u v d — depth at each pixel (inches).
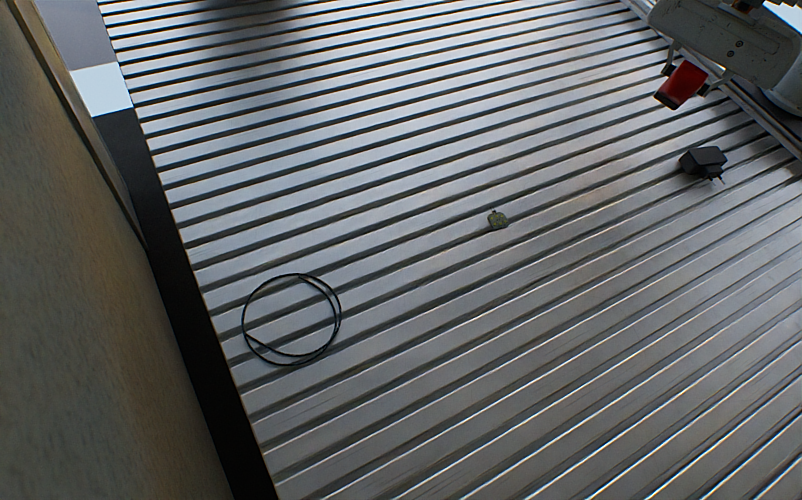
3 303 12.45
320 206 24.77
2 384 10.70
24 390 11.65
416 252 24.17
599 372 22.70
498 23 35.80
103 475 14.49
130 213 49.60
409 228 24.87
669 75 28.25
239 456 44.96
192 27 30.61
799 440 21.81
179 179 24.37
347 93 29.45
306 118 27.86
